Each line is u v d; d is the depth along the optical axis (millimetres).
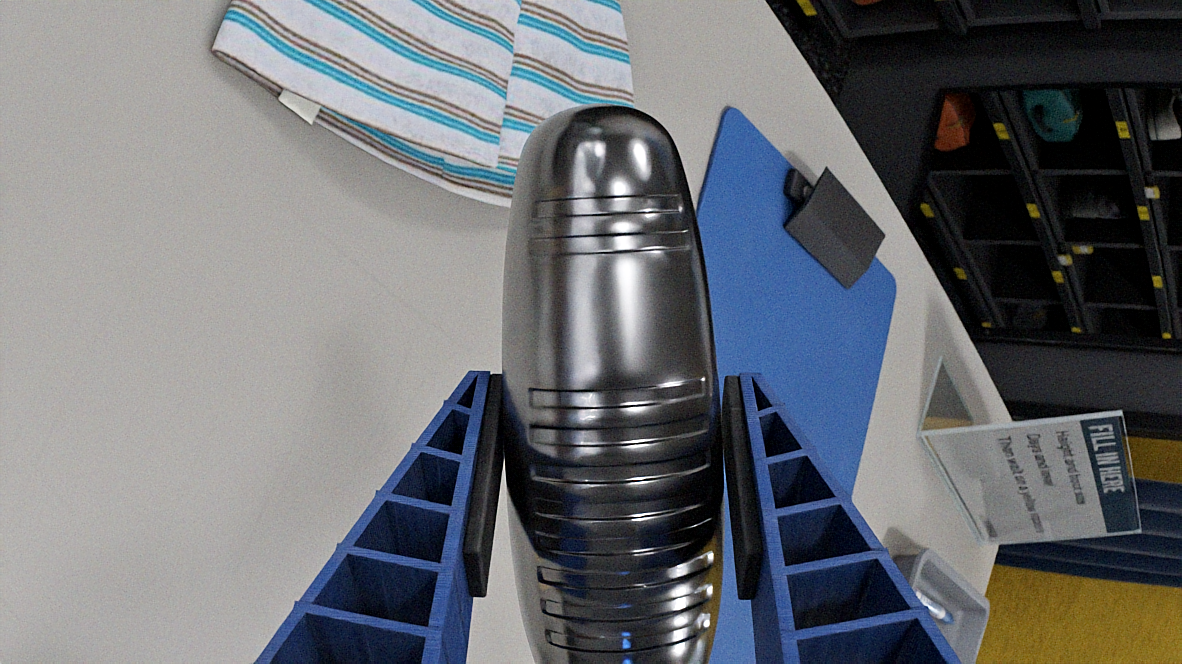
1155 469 2183
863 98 1912
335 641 98
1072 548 2035
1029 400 1381
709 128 468
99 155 252
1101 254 1395
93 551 256
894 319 638
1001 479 706
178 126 270
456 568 103
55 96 239
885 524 651
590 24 371
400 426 341
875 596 103
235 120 285
